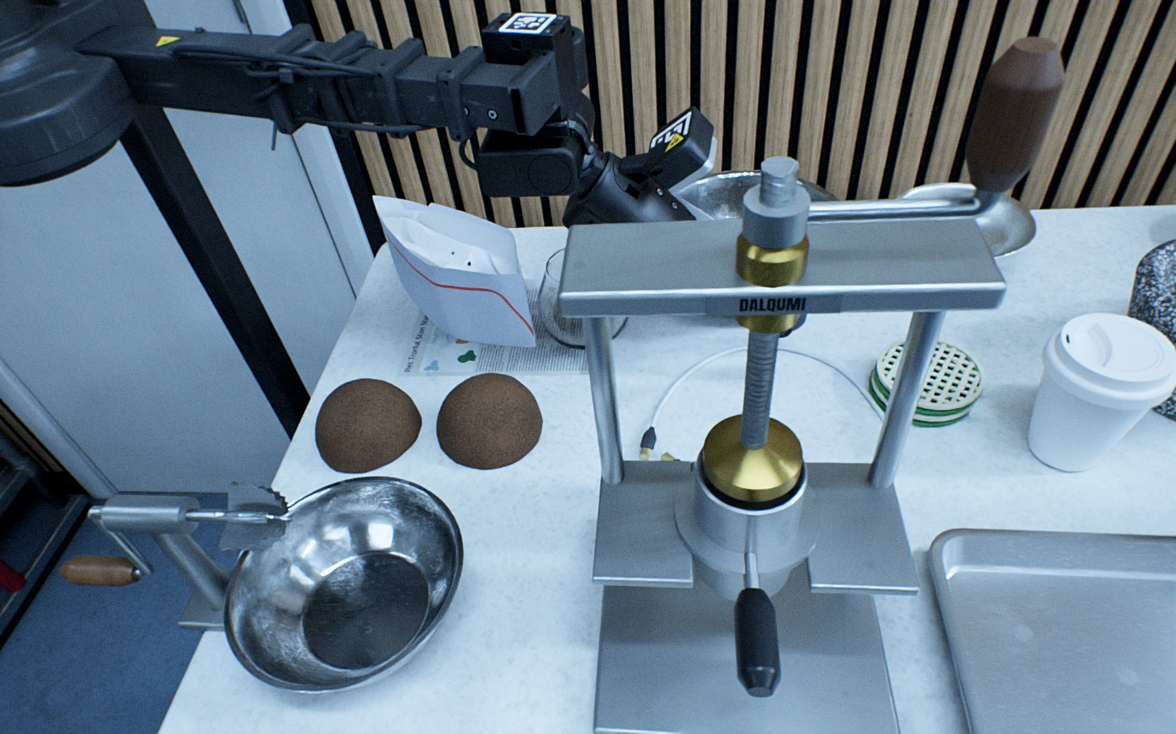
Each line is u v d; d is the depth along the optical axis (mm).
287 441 1548
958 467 677
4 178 526
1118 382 568
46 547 1606
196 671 621
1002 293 328
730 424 455
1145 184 967
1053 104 276
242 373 1411
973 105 929
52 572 1619
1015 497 650
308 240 1172
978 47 869
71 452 1632
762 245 329
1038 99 272
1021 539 585
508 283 787
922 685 550
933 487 666
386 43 948
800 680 544
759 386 397
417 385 829
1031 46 270
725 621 582
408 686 592
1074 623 567
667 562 475
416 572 662
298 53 505
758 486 426
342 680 589
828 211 324
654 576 469
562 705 568
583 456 734
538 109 489
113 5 615
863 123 959
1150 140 926
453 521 624
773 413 745
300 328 1311
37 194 1161
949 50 886
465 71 487
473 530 687
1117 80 880
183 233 785
